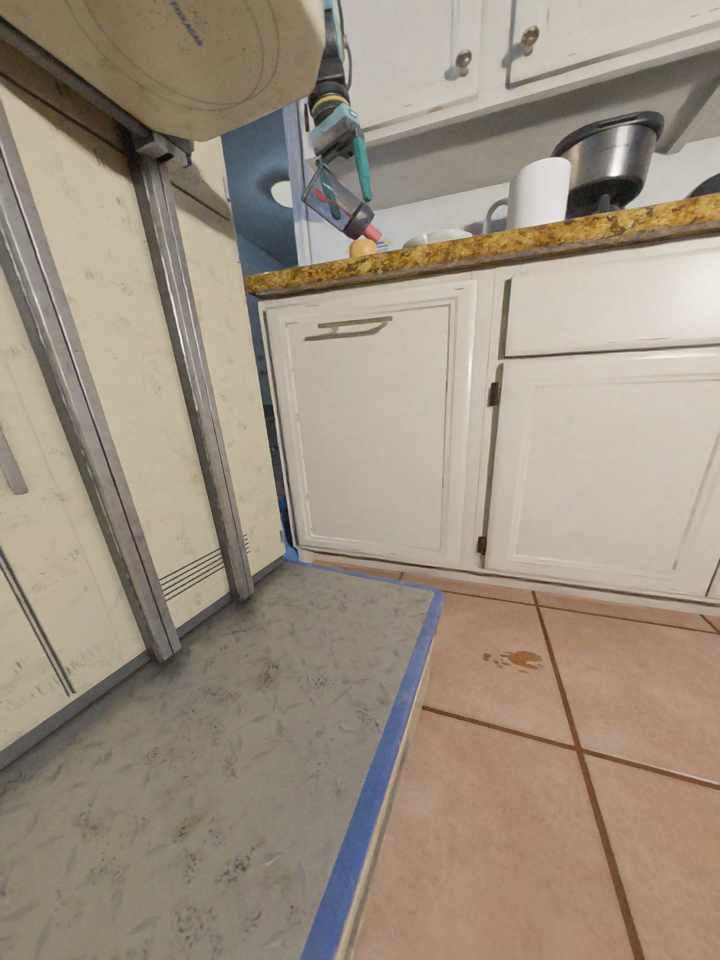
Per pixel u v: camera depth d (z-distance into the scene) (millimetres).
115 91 272
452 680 528
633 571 598
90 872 233
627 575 601
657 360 480
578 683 517
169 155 334
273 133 1686
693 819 348
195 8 217
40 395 294
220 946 199
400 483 687
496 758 412
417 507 694
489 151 796
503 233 465
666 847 327
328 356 640
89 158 311
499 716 466
